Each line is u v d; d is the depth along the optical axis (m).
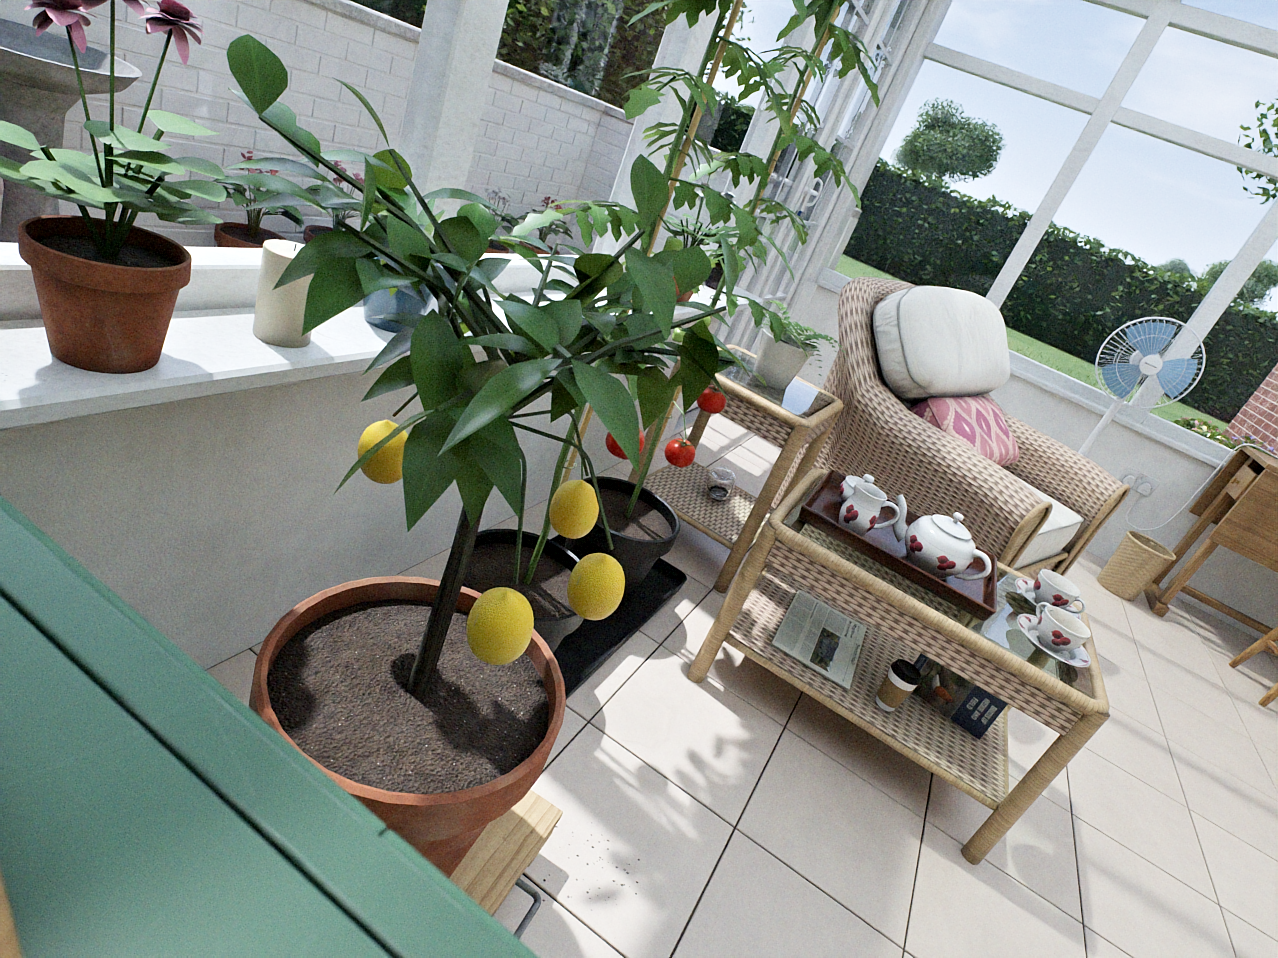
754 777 1.441
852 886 1.298
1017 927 1.352
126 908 0.152
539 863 1.124
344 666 0.843
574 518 0.834
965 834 1.516
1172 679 2.563
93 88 1.743
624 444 0.431
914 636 1.385
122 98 2.194
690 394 0.681
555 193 4.338
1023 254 3.338
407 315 0.640
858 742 1.649
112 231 0.690
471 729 0.831
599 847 1.185
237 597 1.185
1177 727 2.265
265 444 1.071
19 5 1.893
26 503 0.813
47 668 0.191
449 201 1.210
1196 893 1.617
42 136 1.810
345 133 2.910
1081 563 3.305
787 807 1.404
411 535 1.553
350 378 1.154
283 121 0.542
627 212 0.995
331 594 0.897
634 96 0.825
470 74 1.111
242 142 2.573
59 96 1.768
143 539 0.971
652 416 0.770
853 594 1.416
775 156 1.373
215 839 0.169
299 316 0.901
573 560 1.438
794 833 1.355
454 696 0.865
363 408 1.217
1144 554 3.004
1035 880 1.474
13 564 0.217
